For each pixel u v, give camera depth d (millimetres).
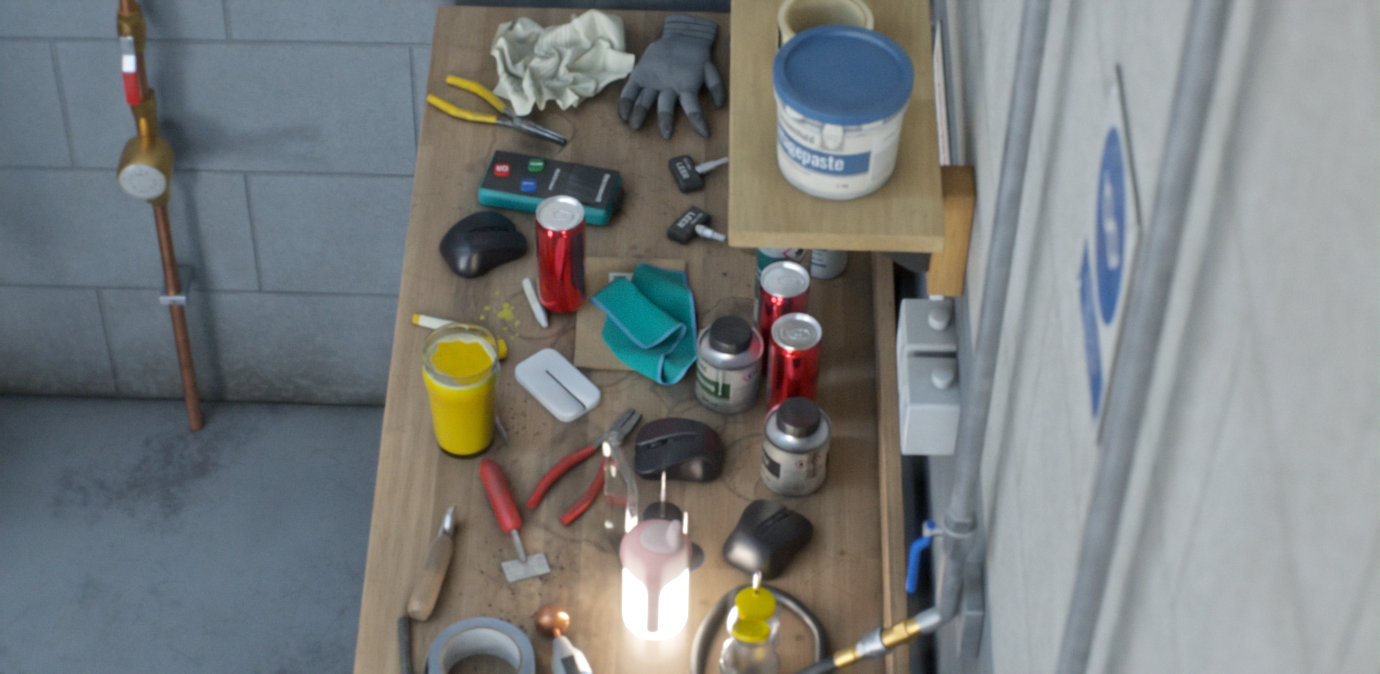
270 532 4065
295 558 4032
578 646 2891
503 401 3125
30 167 3872
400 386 3137
